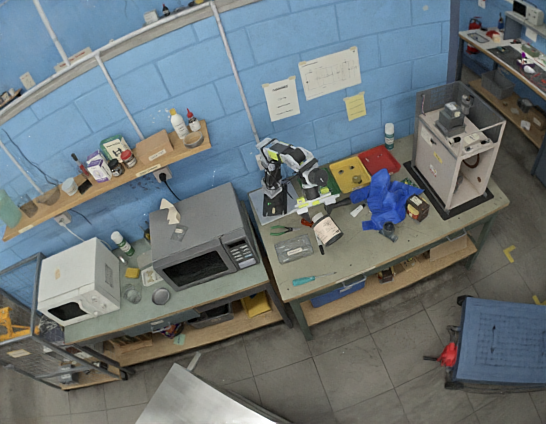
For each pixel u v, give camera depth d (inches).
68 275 62.73
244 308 82.59
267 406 76.85
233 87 58.11
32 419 79.55
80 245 67.19
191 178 70.29
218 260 64.90
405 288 88.74
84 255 65.15
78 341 64.59
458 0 54.28
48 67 124.14
